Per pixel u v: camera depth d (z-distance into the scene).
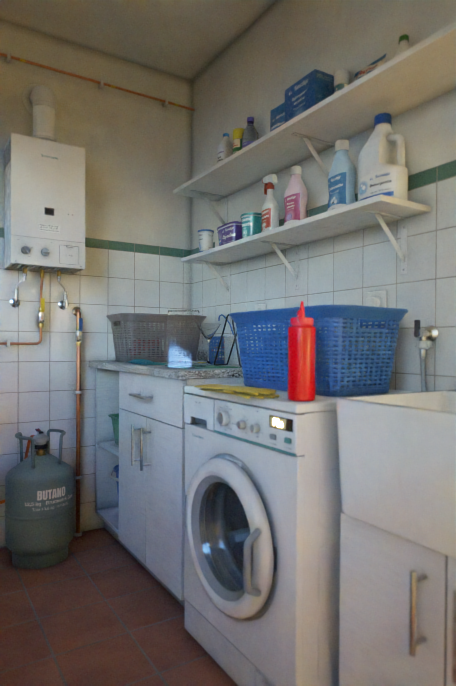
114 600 1.921
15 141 2.220
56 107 2.398
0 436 2.403
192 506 1.570
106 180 2.664
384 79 1.438
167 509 1.833
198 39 2.521
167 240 2.858
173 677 1.479
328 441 1.246
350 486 1.155
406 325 1.635
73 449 2.589
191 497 1.567
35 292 2.480
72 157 2.353
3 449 2.411
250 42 2.407
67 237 2.346
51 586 2.028
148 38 2.516
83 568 2.193
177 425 1.762
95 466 2.649
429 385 1.562
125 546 2.406
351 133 1.806
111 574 2.137
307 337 1.239
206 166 2.776
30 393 2.473
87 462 2.628
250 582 1.232
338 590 1.269
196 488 1.544
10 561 2.257
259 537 1.259
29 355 2.468
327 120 1.703
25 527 2.152
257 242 2.041
